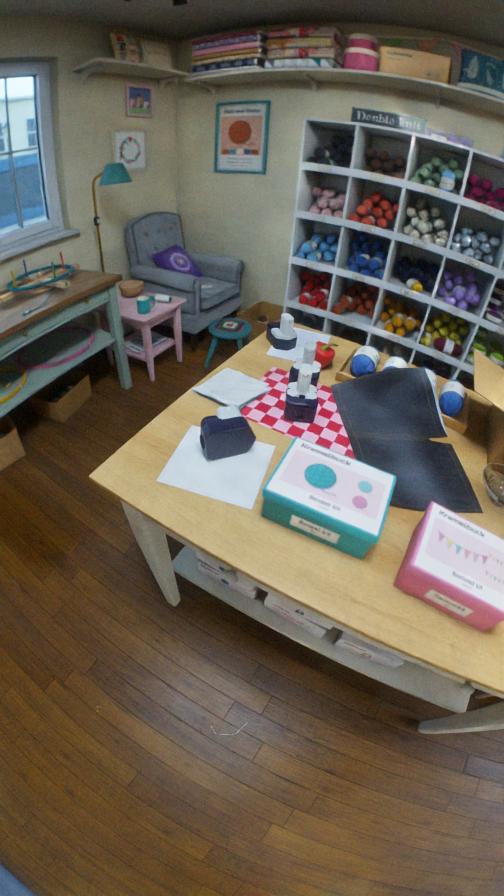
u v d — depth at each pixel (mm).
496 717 589
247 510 653
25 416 1971
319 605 531
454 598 482
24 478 1635
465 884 453
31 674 1005
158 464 720
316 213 1741
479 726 641
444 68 830
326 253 2055
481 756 825
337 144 1513
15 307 1396
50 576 1293
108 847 617
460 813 681
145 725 947
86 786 762
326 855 639
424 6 547
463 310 1659
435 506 570
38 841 571
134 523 808
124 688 1029
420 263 1772
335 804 773
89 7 659
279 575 566
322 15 888
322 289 2163
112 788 774
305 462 627
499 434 750
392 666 893
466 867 508
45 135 1270
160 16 921
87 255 2020
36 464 1706
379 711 1001
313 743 932
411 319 1950
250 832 708
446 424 860
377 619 514
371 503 570
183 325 2360
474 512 666
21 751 797
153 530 834
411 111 1237
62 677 1021
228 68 1296
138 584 1314
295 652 1163
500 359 1751
